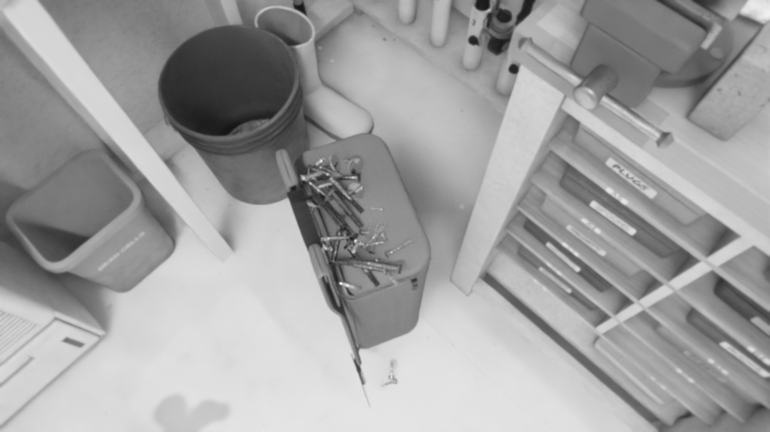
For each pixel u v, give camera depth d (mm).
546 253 988
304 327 1342
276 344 1326
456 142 1543
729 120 480
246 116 1527
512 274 1244
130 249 1251
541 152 747
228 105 1457
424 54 1590
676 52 406
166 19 1330
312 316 1352
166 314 1358
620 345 1021
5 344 1043
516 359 1306
